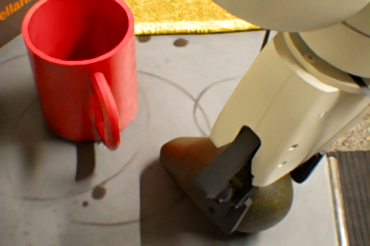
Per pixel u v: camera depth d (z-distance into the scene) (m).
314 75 0.481
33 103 0.739
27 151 0.708
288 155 0.518
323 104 0.485
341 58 0.464
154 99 0.740
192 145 0.646
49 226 0.663
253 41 0.780
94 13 0.706
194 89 0.746
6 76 0.759
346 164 1.817
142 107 0.734
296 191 0.678
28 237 0.657
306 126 0.497
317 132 0.514
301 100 0.485
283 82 0.487
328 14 0.360
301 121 0.493
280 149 0.511
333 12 0.359
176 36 0.786
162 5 0.806
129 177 0.689
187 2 0.808
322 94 0.479
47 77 0.661
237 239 0.652
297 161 0.543
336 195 0.773
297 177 0.641
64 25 0.711
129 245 0.651
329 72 0.479
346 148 1.847
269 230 0.657
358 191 1.775
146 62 0.767
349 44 0.456
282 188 0.608
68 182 0.688
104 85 0.642
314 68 0.478
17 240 0.656
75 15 0.707
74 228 0.661
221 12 0.797
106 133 0.653
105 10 0.699
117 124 0.648
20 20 0.780
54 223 0.664
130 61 0.673
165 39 0.784
